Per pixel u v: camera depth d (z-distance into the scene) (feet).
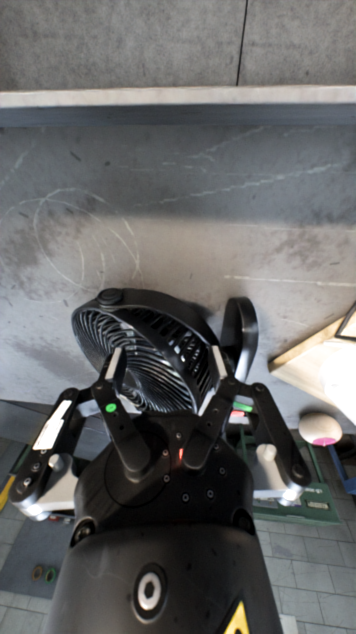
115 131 0.472
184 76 2.485
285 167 0.486
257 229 0.586
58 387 1.385
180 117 0.349
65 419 0.366
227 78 2.463
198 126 0.453
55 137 0.490
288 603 6.639
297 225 0.568
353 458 8.589
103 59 2.454
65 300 0.843
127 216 0.596
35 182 0.559
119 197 0.565
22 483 0.278
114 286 0.771
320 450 10.090
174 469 0.304
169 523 0.196
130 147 0.489
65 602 0.172
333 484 9.052
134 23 2.256
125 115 0.329
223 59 2.368
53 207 0.599
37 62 2.519
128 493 0.278
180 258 0.669
